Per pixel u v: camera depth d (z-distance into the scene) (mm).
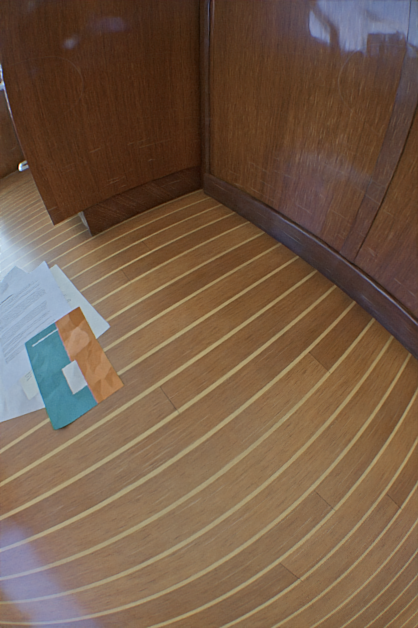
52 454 299
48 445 307
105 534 236
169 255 548
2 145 902
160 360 404
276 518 262
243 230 603
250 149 485
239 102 415
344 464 301
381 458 298
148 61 334
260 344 423
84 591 163
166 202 683
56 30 162
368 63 182
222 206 668
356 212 379
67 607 129
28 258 561
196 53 368
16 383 361
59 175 418
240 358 408
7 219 709
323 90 272
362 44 161
